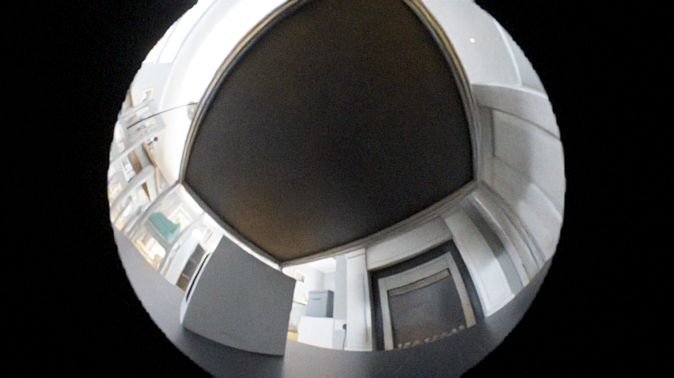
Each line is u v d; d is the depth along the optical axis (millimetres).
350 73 331
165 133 1668
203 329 78
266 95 365
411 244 824
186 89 1250
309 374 81
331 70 327
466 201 844
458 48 900
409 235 891
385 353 196
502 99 203
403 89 345
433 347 126
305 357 175
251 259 297
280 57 295
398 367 85
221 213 708
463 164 469
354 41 268
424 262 723
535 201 160
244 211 673
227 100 358
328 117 412
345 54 296
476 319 222
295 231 735
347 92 366
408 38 238
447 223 741
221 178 554
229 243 267
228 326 130
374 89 355
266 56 287
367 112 398
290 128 433
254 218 699
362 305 671
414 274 675
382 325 542
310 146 469
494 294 224
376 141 450
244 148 471
